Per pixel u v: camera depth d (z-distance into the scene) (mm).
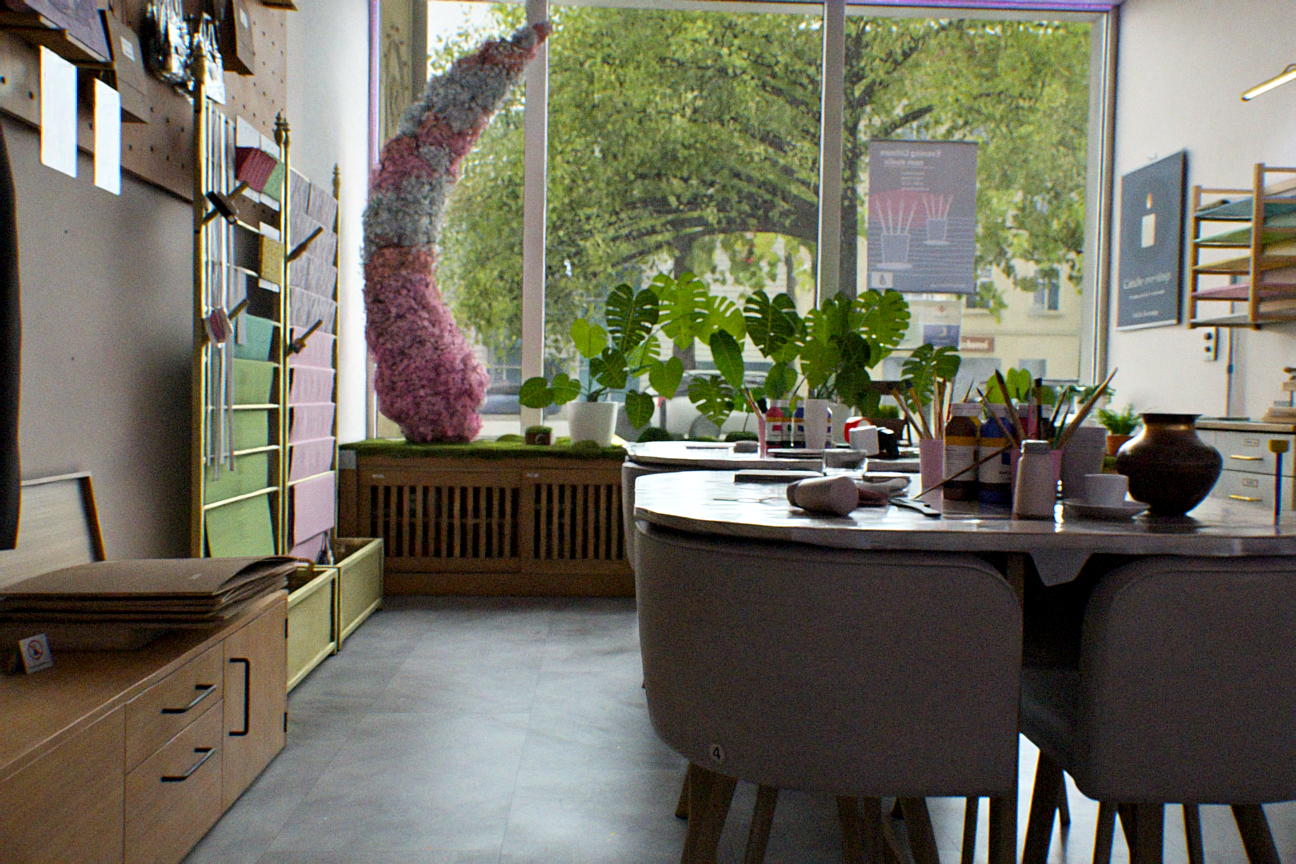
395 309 5018
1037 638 2034
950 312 5847
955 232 5823
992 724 1381
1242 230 4175
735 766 1444
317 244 4160
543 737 2867
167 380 3072
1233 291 4323
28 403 2333
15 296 2056
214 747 2238
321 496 4255
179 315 3152
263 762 2572
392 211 5039
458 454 4815
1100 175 5873
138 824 1874
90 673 1918
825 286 5776
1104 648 1367
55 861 1590
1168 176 5230
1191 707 1372
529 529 4854
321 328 4275
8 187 2011
